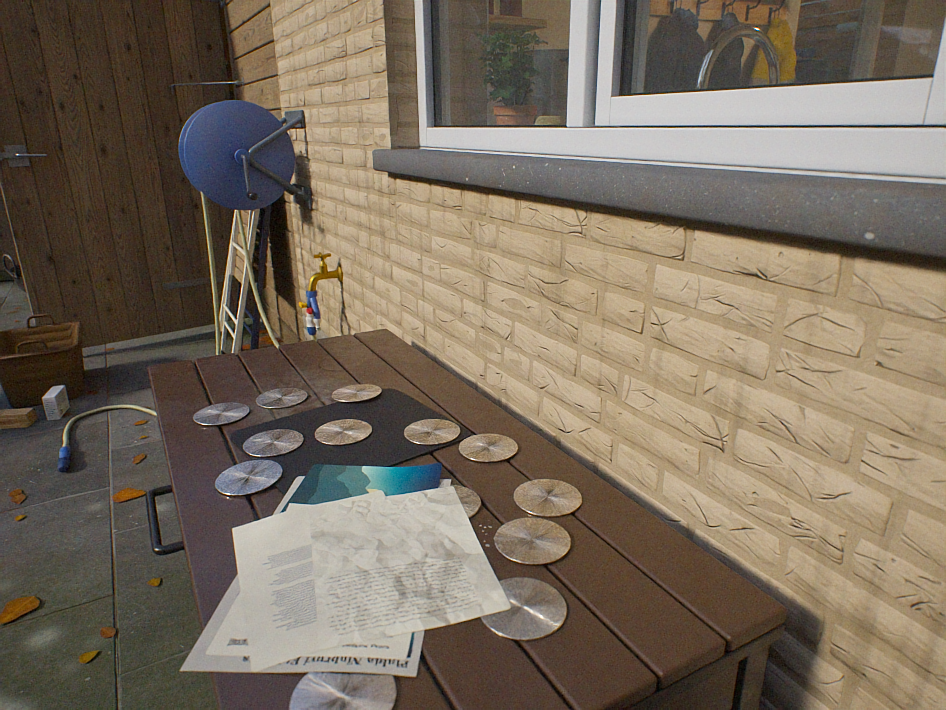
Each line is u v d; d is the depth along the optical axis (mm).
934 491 654
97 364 3262
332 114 2119
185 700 1348
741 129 879
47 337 3070
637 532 891
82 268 3280
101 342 3422
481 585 786
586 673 663
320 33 2082
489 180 1238
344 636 707
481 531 895
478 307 1452
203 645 701
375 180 1878
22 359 2688
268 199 2456
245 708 626
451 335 1602
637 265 979
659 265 940
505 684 651
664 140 1001
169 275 3549
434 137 1688
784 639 854
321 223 2455
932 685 692
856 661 764
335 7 1925
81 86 3085
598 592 777
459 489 992
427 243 1635
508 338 1355
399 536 875
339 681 651
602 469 1143
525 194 1214
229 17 3281
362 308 2187
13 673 1418
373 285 2051
